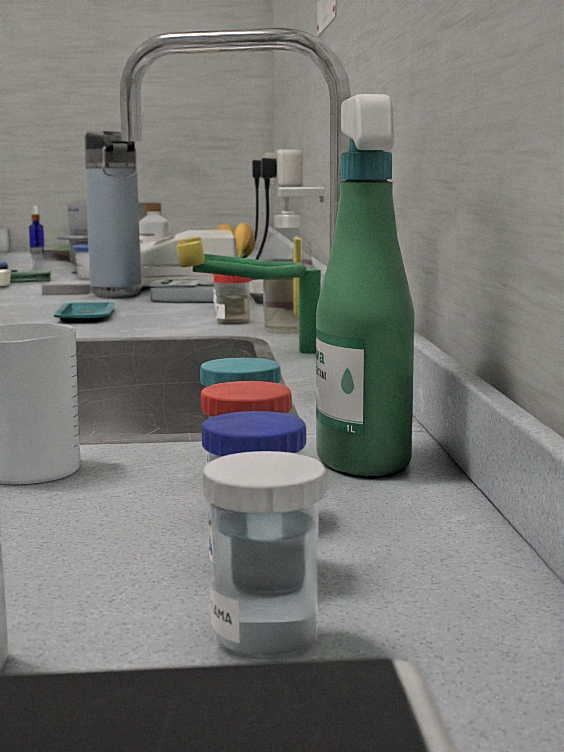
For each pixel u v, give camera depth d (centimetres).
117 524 56.5
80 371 118.0
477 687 38.4
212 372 61.2
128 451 71.2
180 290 151.9
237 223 257.0
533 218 59.2
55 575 49.4
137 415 119.7
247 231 201.2
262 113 252.1
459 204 75.7
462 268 75.3
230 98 250.7
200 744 22.8
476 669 39.8
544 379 57.9
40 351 62.2
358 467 64.4
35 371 62.2
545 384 57.7
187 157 252.7
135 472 66.2
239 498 38.8
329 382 65.1
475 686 38.5
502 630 43.2
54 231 253.7
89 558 51.5
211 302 152.5
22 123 247.8
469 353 73.9
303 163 184.4
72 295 162.2
